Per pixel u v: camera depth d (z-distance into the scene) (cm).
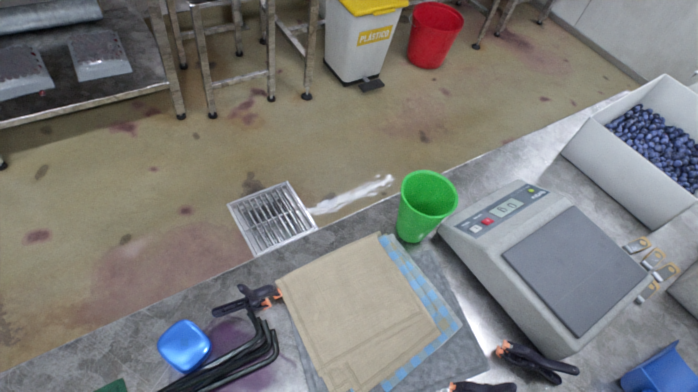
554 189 76.3
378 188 180.5
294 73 218.0
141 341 50.4
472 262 60.1
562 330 51.2
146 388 47.5
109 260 143.5
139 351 49.7
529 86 243.2
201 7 223.7
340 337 52.5
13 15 165.7
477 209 65.0
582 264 56.7
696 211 78.5
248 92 204.1
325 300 54.9
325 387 50.1
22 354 122.7
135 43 179.8
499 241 57.8
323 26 210.6
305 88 203.8
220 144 181.8
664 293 66.2
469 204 71.1
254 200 168.9
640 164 70.6
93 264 141.8
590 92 249.0
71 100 155.2
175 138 180.0
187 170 170.9
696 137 87.5
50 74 161.4
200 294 54.9
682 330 62.7
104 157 168.6
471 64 247.6
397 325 54.3
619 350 59.2
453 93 228.3
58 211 151.5
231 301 55.0
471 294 60.9
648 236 72.9
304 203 169.9
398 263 59.1
